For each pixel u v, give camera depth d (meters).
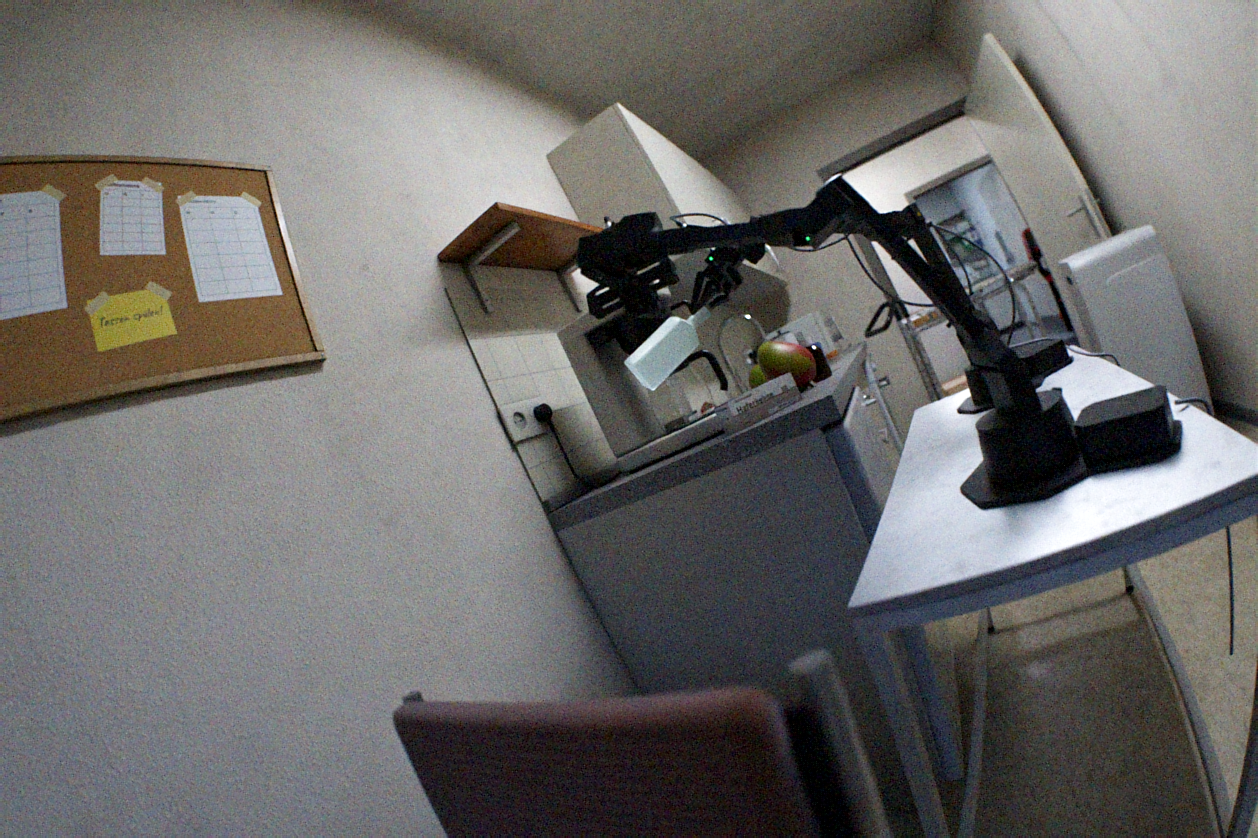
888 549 0.583
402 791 0.585
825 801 0.231
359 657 0.631
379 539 0.735
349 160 0.940
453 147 1.284
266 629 0.541
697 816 0.235
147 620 0.419
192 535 0.503
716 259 0.869
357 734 0.577
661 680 1.033
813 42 2.306
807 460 0.807
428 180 1.144
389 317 0.908
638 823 0.259
